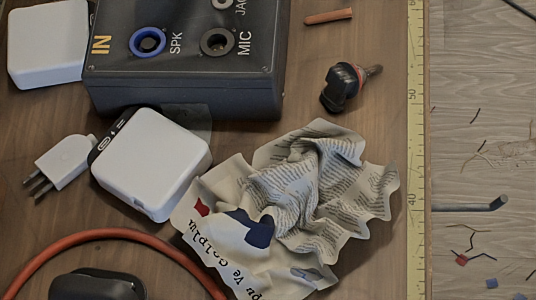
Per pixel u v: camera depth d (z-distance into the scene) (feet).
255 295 2.340
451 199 5.503
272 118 2.585
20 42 2.710
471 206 2.595
